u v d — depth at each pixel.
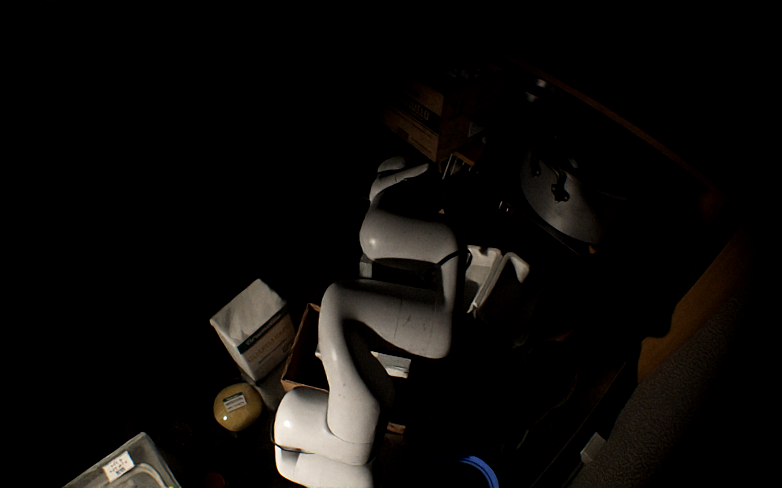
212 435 0.924
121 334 1.821
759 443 0.298
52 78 1.286
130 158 2.286
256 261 2.113
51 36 1.483
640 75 0.758
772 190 0.586
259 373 0.987
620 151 1.184
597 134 1.210
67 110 1.391
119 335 1.817
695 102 0.916
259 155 2.602
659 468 0.530
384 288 0.539
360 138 1.913
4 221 1.390
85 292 1.953
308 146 1.947
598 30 0.773
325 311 0.519
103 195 2.157
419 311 0.522
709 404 0.523
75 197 2.125
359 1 1.568
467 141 1.309
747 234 0.678
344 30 1.454
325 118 1.875
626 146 1.155
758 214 0.636
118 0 1.644
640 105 0.804
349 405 0.516
